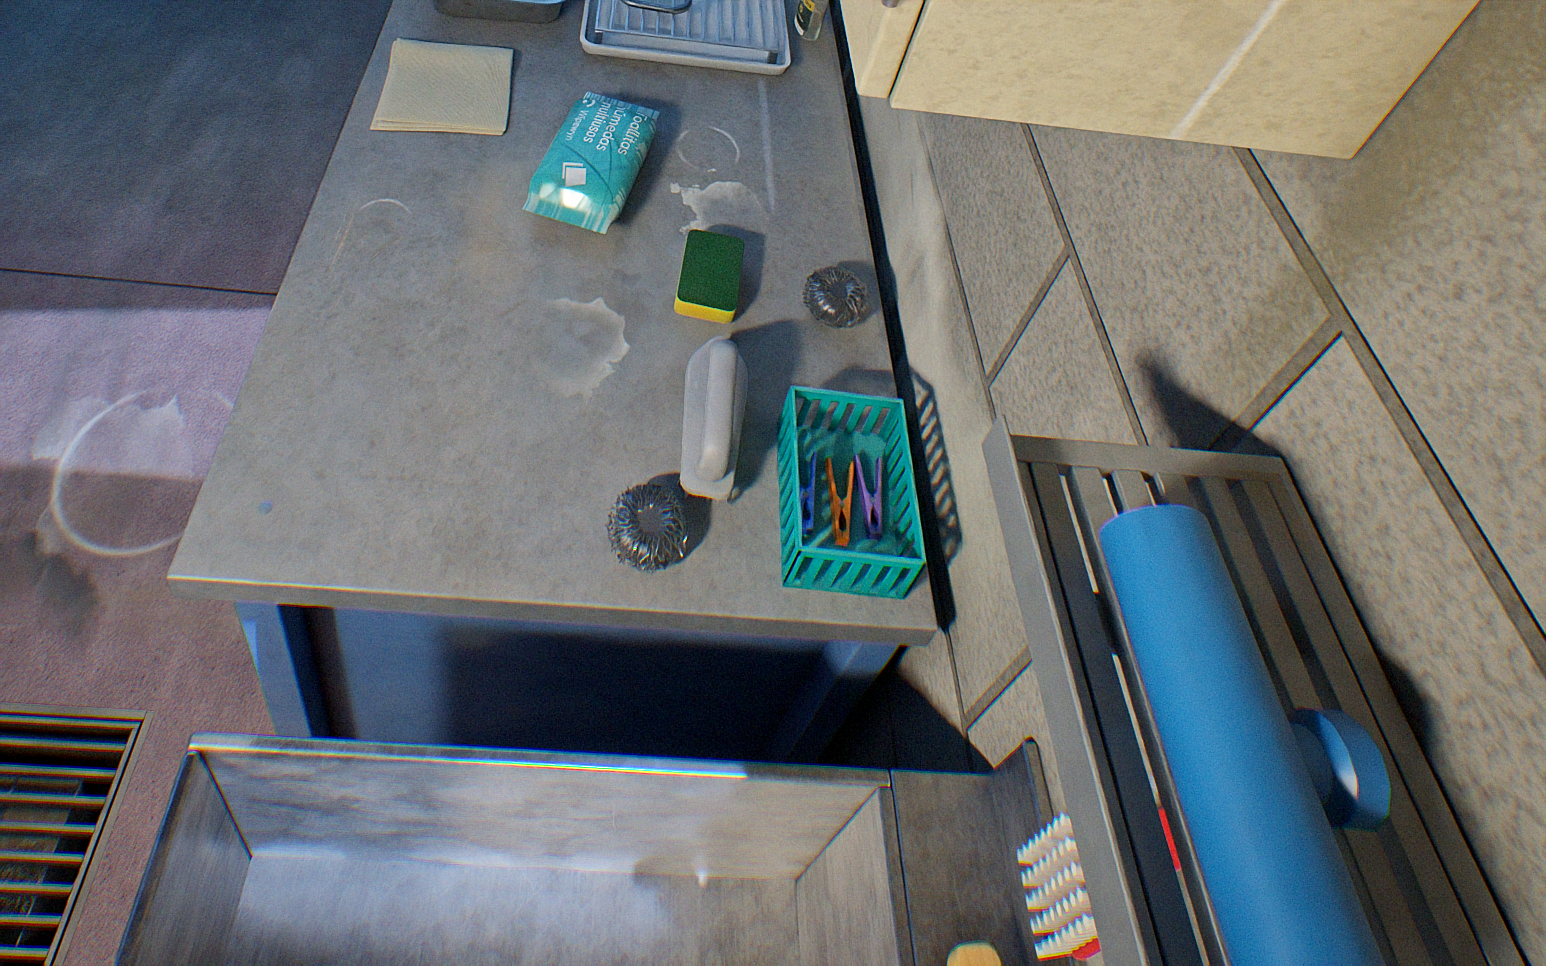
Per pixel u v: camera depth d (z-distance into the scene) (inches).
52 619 58.71
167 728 55.48
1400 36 17.58
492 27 54.88
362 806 31.70
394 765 29.12
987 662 32.53
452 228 43.86
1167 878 14.57
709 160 49.37
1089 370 28.42
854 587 34.29
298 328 39.02
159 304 75.55
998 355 34.44
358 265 41.67
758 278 44.16
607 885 36.28
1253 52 17.83
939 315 40.32
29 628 58.19
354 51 100.43
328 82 96.50
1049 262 31.57
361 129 47.62
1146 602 16.32
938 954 27.21
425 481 35.13
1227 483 19.97
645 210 46.27
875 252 49.86
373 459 35.46
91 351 71.88
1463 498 16.40
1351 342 19.11
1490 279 16.39
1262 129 19.02
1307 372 20.14
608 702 44.86
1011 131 35.57
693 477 35.21
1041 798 27.74
